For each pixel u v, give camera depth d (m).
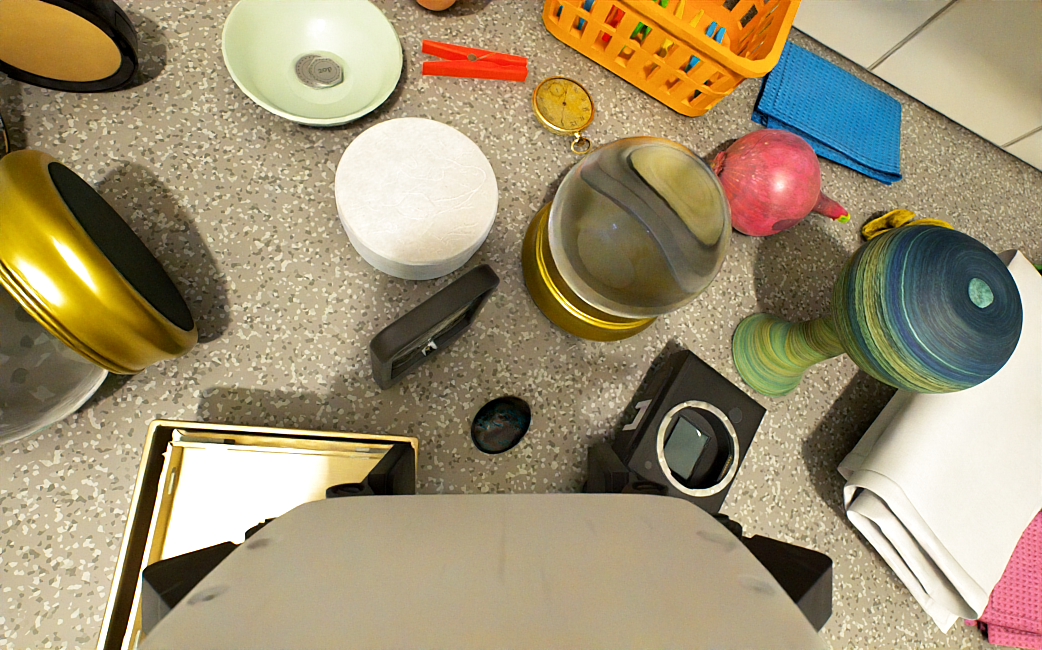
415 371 0.321
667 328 0.371
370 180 0.302
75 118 0.305
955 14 0.418
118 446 0.273
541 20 0.406
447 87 0.372
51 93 0.305
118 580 0.215
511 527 0.099
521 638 0.063
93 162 0.302
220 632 0.068
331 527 0.102
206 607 0.076
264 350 0.302
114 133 0.309
